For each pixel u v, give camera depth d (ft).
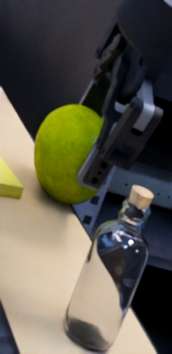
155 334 4.434
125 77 2.771
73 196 2.967
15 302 2.412
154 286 4.856
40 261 2.655
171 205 4.427
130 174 4.303
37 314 2.407
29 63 4.043
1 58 4.325
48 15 3.967
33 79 3.976
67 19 3.801
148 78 2.710
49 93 3.816
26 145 3.342
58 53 3.814
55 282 2.589
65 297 2.542
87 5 3.670
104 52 2.933
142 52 2.671
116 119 2.784
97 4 3.599
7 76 4.224
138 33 2.657
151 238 4.113
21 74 4.094
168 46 2.650
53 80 3.807
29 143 3.370
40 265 2.635
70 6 3.800
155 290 4.822
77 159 2.891
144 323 4.479
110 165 2.830
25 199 2.959
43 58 3.929
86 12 3.666
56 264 2.680
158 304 4.705
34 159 2.996
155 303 4.701
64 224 2.924
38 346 2.284
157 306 4.682
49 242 2.778
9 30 4.305
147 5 2.622
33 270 2.594
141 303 4.638
